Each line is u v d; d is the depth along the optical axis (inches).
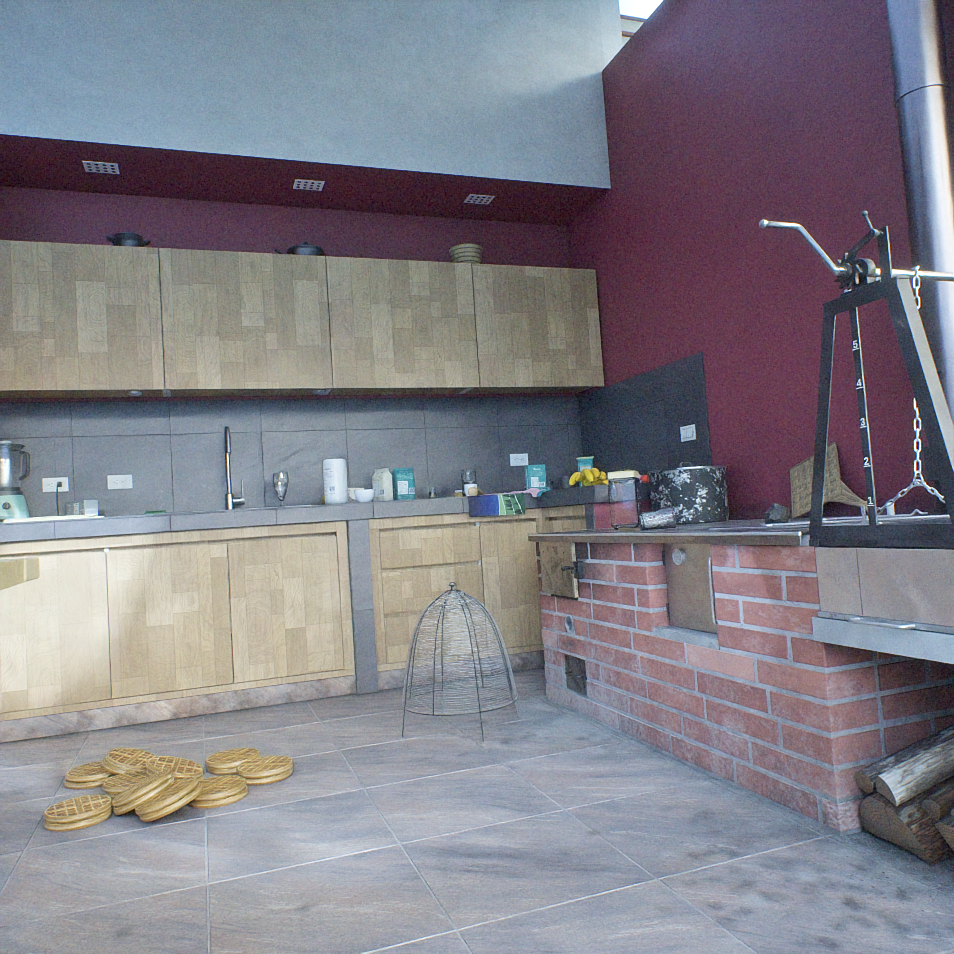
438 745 108.28
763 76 125.92
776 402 126.41
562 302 175.99
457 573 153.52
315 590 144.17
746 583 81.39
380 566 148.54
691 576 94.47
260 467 163.97
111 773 101.36
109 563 133.05
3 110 133.21
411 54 158.95
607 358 177.05
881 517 94.44
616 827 76.35
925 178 91.23
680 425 151.03
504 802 85.06
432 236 181.07
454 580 153.21
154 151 142.35
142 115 140.68
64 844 81.47
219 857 75.55
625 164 166.24
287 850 76.13
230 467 159.74
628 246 166.56
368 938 58.91
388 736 114.59
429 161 158.51
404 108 157.56
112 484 154.08
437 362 165.01
